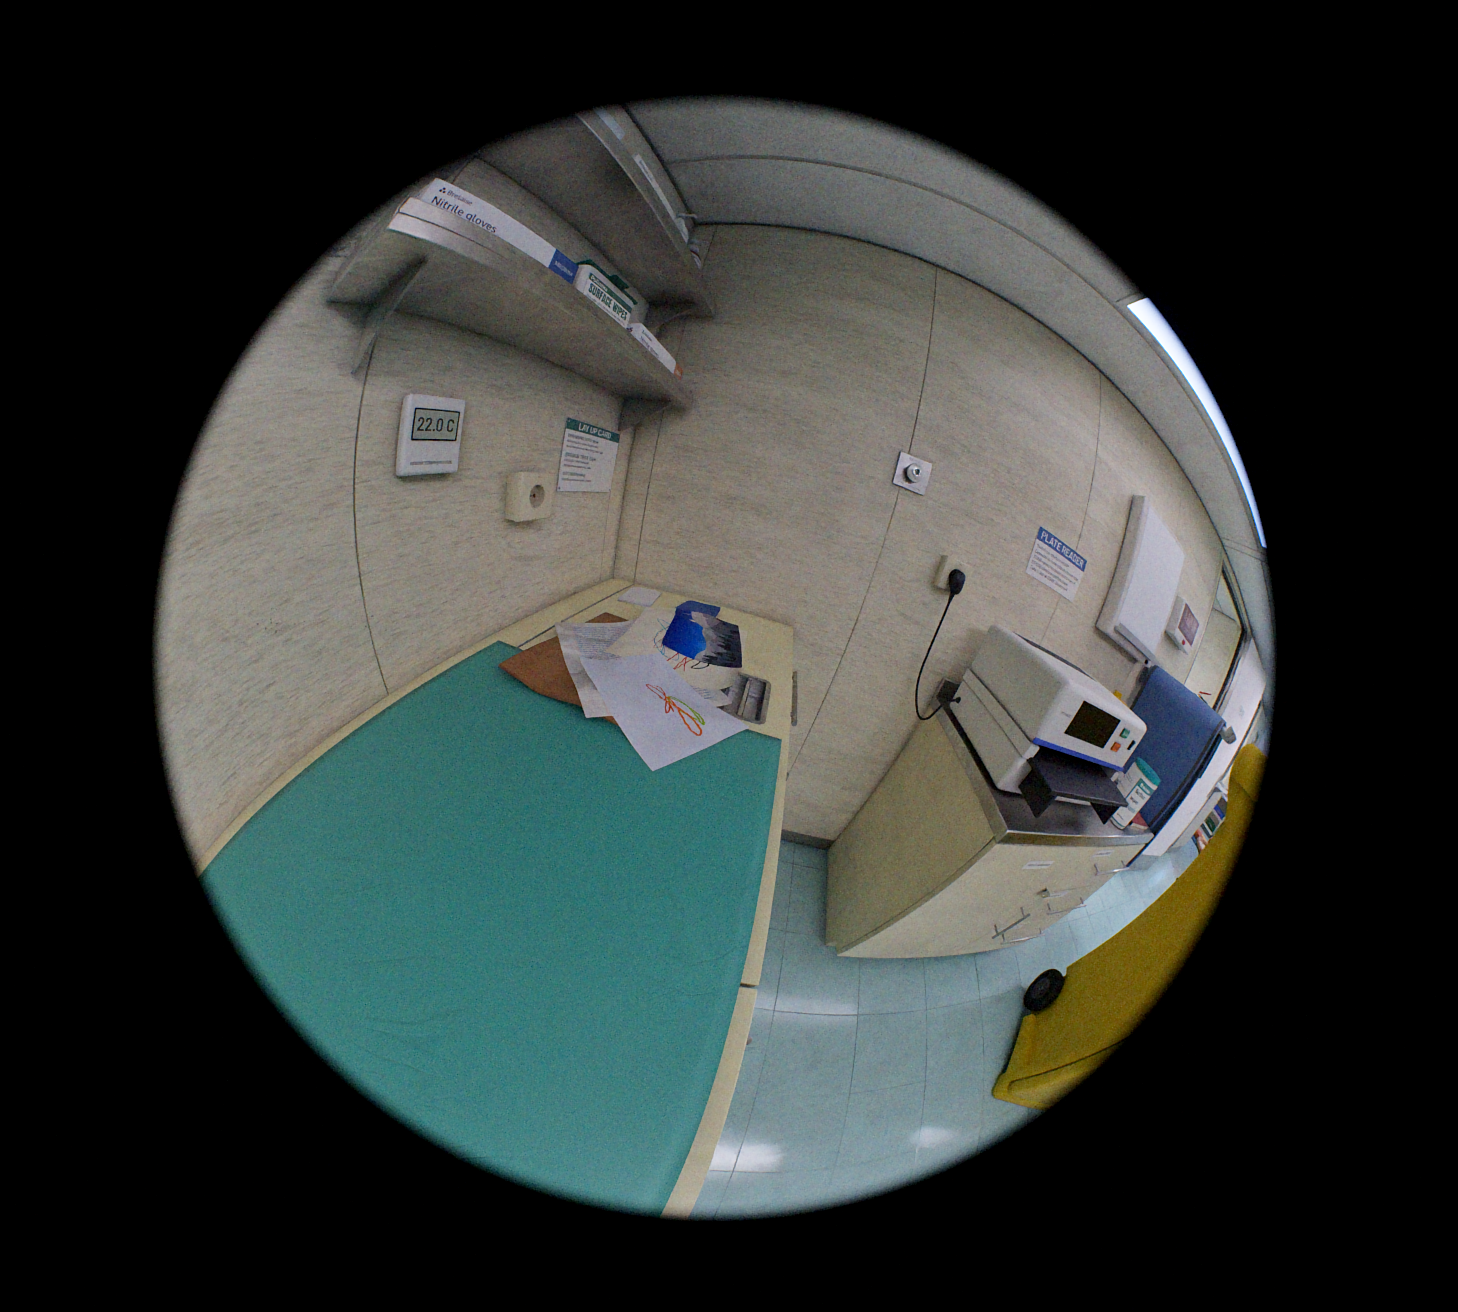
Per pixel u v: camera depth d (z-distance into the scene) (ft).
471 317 0.565
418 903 0.425
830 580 2.535
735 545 2.597
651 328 1.684
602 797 0.906
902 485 2.050
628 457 2.433
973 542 2.074
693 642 1.968
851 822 3.552
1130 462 1.039
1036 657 1.476
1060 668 1.343
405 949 0.312
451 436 0.864
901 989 2.062
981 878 1.460
